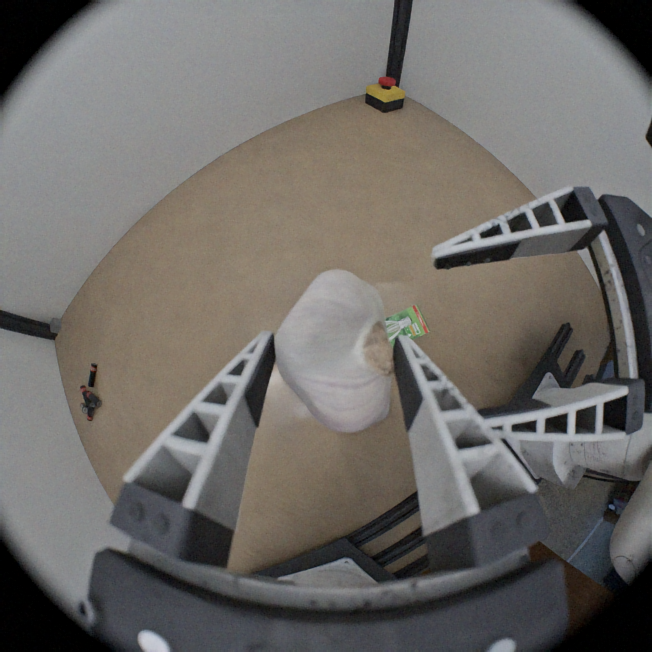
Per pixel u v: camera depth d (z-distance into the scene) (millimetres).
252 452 279
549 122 209
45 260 222
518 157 331
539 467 198
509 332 302
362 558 216
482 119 333
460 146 387
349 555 218
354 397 79
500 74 209
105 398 294
